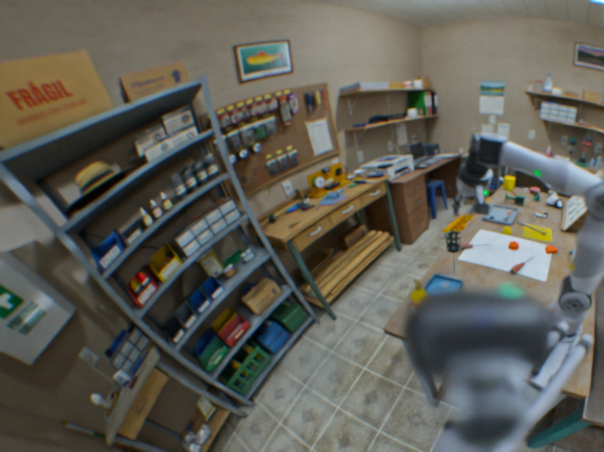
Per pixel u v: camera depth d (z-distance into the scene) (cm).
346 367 151.1
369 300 193.8
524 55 156.2
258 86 72.8
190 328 76.3
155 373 54.2
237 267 108.9
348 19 82.3
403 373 149.4
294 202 147.9
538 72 168.5
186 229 64.2
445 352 10.5
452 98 225.3
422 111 219.8
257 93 76.0
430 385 105.7
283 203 141.6
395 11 98.3
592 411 56.1
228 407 103.6
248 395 120.3
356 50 115.6
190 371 94.5
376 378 146.4
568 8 76.4
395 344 164.5
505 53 160.4
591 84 156.8
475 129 251.2
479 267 87.3
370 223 245.2
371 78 151.7
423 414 131.2
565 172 29.5
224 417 100.2
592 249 36.3
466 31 145.8
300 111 114.2
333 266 189.7
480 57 172.1
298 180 147.2
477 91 209.7
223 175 70.3
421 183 219.3
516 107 212.0
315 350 159.5
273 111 95.0
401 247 246.6
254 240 131.7
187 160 60.0
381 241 216.3
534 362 10.9
